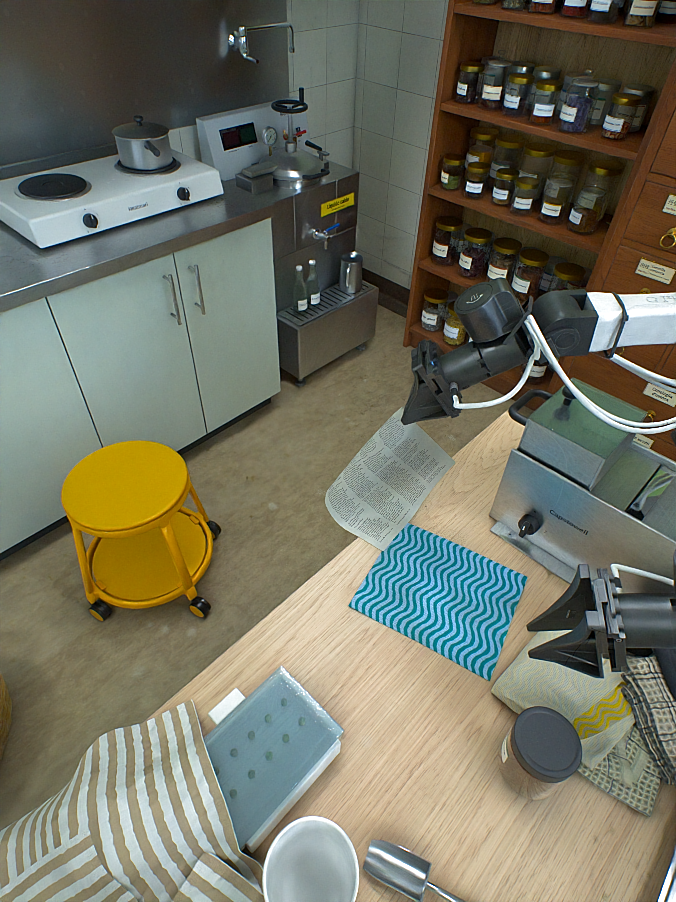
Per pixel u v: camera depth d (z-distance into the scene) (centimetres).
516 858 63.7
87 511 150.3
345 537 202.0
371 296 262.8
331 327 252.2
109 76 192.6
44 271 148.8
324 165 237.5
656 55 187.8
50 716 156.2
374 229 306.6
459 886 61.8
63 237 157.5
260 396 234.9
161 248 164.6
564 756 63.0
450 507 99.2
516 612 85.1
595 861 63.9
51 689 161.3
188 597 172.8
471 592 87.0
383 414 250.9
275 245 224.8
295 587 186.8
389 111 265.7
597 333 70.7
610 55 196.0
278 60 234.9
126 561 179.2
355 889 53.0
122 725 155.0
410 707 74.6
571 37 201.2
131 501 153.2
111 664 166.7
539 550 92.8
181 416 207.3
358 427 244.1
